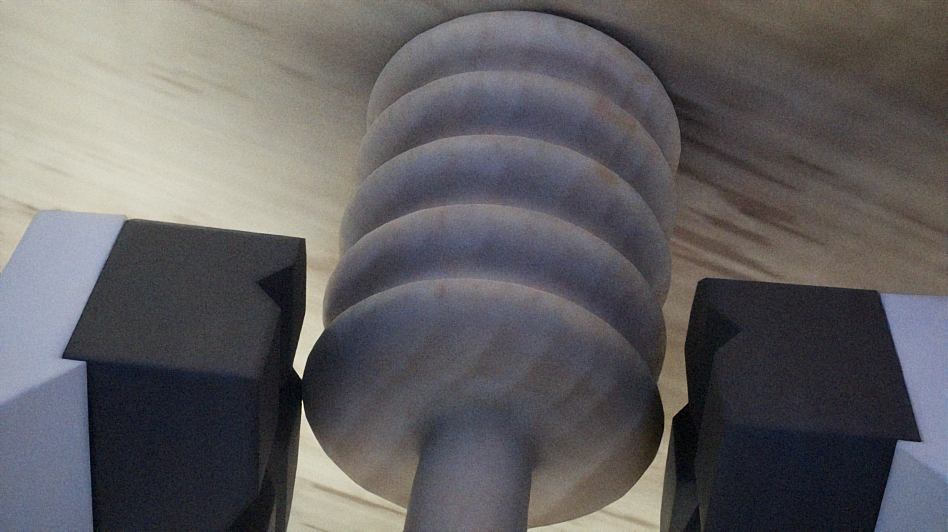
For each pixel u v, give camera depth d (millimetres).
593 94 104
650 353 101
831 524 82
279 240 92
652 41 110
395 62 111
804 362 85
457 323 92
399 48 113
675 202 109
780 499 82
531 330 92
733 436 80
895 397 83
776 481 81
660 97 110
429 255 97
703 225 121
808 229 120
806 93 111
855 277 123
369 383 96
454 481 93
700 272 125
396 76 111
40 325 82
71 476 81
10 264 87
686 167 117
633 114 109
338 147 120
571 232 97
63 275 86
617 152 105
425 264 97
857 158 115
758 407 82
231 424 81
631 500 146
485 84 104
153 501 84
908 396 84
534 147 100
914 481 79
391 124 107
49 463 80
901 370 86
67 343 81
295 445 100
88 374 80
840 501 82
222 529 84
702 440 87
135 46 115
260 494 90
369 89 116
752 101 112
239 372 81
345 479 148
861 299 92
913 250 120
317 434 101
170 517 84
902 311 91
